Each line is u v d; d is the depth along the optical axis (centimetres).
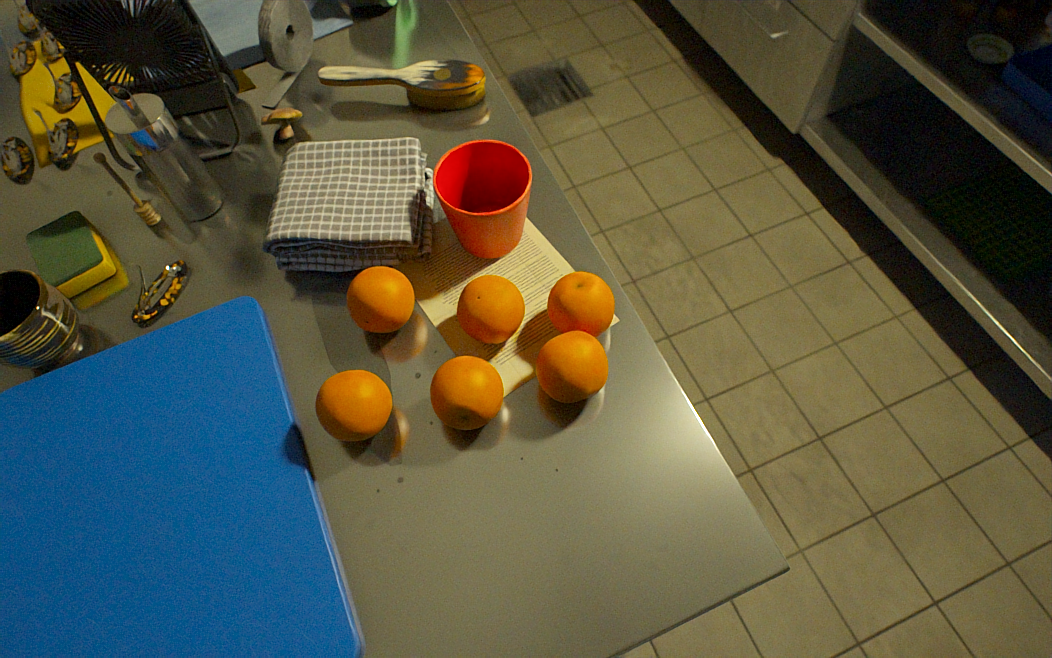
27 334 59.8
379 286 61.1
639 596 52.0
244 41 93.7
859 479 144.7
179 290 70.2
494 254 69.5
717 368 161.0
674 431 59.2
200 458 58.5
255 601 51.8
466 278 69.5
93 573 53.5
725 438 151.2
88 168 81.5
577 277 61.2
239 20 96.2
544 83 229.7
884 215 162.9
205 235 74.6
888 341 162.7
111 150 77.8
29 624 51.7
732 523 54.7
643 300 172.7
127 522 55.7
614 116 211.3
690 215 187.6
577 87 223.6
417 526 55.8
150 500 56.6
